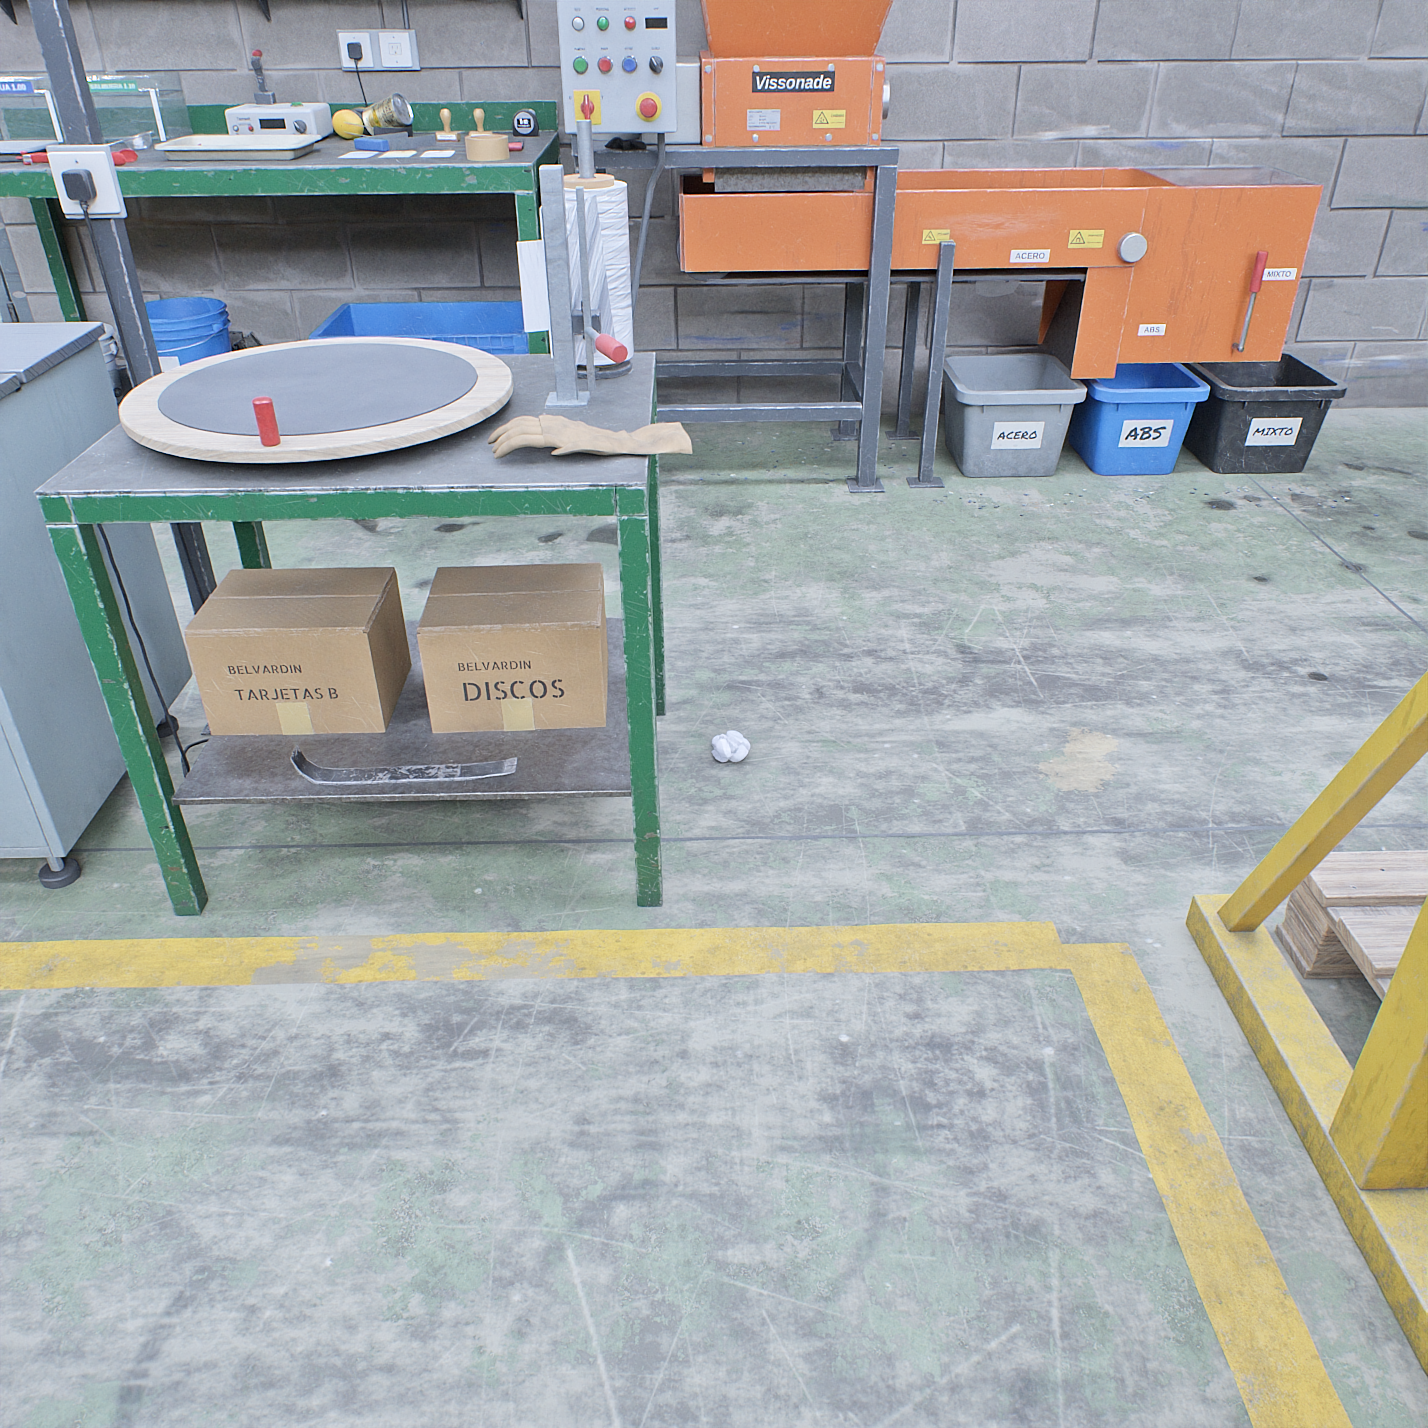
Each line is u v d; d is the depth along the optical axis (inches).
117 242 71.27
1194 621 103.35
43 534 69.19
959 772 84.02
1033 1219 53.77
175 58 129.66
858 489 129.78
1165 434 130.50
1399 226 141.66
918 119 134.35
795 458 139.02
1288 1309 50.03
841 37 109.82
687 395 150.86
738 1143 57.40
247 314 144.34
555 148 130.39
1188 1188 55.06
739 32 109.29
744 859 75.91
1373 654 98.09
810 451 141.24
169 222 138.48
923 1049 62.34
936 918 71.01
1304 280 144.78
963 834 77.89
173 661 86.22
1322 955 65.50
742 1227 53.54
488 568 76.61
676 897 72.82
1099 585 109.60
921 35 129.91
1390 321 147.64
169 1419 46.58
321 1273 51.79
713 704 92.16
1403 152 137.28
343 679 71.65
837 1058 61.87
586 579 75.09
